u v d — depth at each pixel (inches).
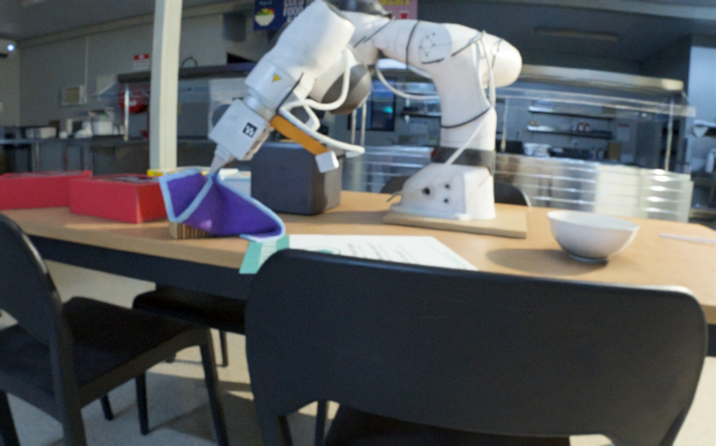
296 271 15.99
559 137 288.58
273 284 16.87
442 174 35.08
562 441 24.78
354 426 26.67
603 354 13.61
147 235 26.72
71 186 32.84
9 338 33.03
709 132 190.72
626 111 271.59
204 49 220.95
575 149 285.47
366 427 26.66
